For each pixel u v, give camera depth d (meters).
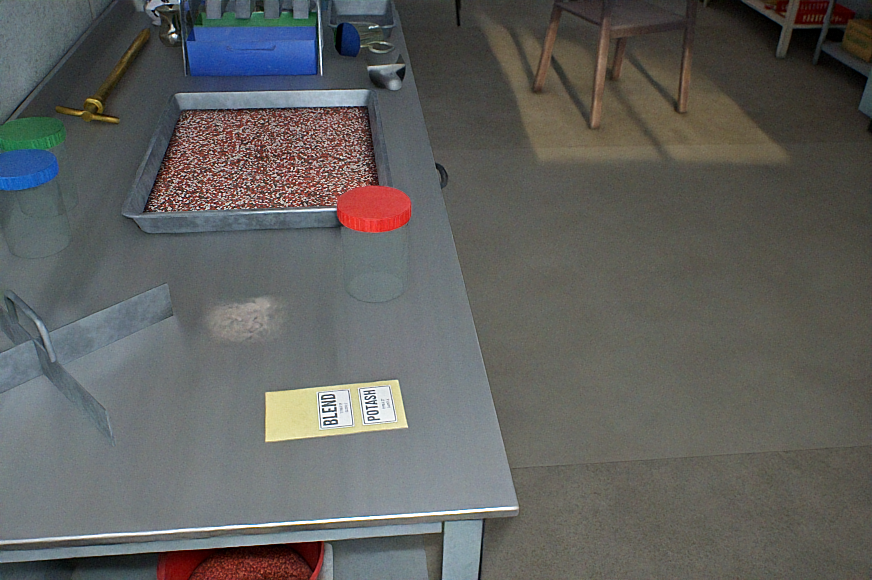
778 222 2.890
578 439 1.941
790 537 1.710
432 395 0.823
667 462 1.884
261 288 0.978
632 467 1.868
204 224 1.074
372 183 1.192
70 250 1.040
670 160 3.315
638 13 3.573
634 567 1.636
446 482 0.725
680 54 4.526
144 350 0.872
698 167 3.265
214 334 0.899
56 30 1.480
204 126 1.359
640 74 4.217
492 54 4.432
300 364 0.859
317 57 1.679
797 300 2.471
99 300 0.948
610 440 1.941
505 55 4.424
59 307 0.934
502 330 2.301
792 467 1.881
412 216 1.140
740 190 3.099
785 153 3.408
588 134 3.522
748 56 4.530
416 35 4.694
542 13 5.174
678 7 5.397
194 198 1.139
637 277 2.557
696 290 2.503
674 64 4.373
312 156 1.263
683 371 2.168
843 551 1.683
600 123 3.632
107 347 0.874
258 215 1.073
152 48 1.744
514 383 2.108
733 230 2.832
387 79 1.462
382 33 1.731
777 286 2.534
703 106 3.848
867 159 3.379
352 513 0.693
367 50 1.705
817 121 3.726
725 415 2.026
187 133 1.330
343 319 0.929
